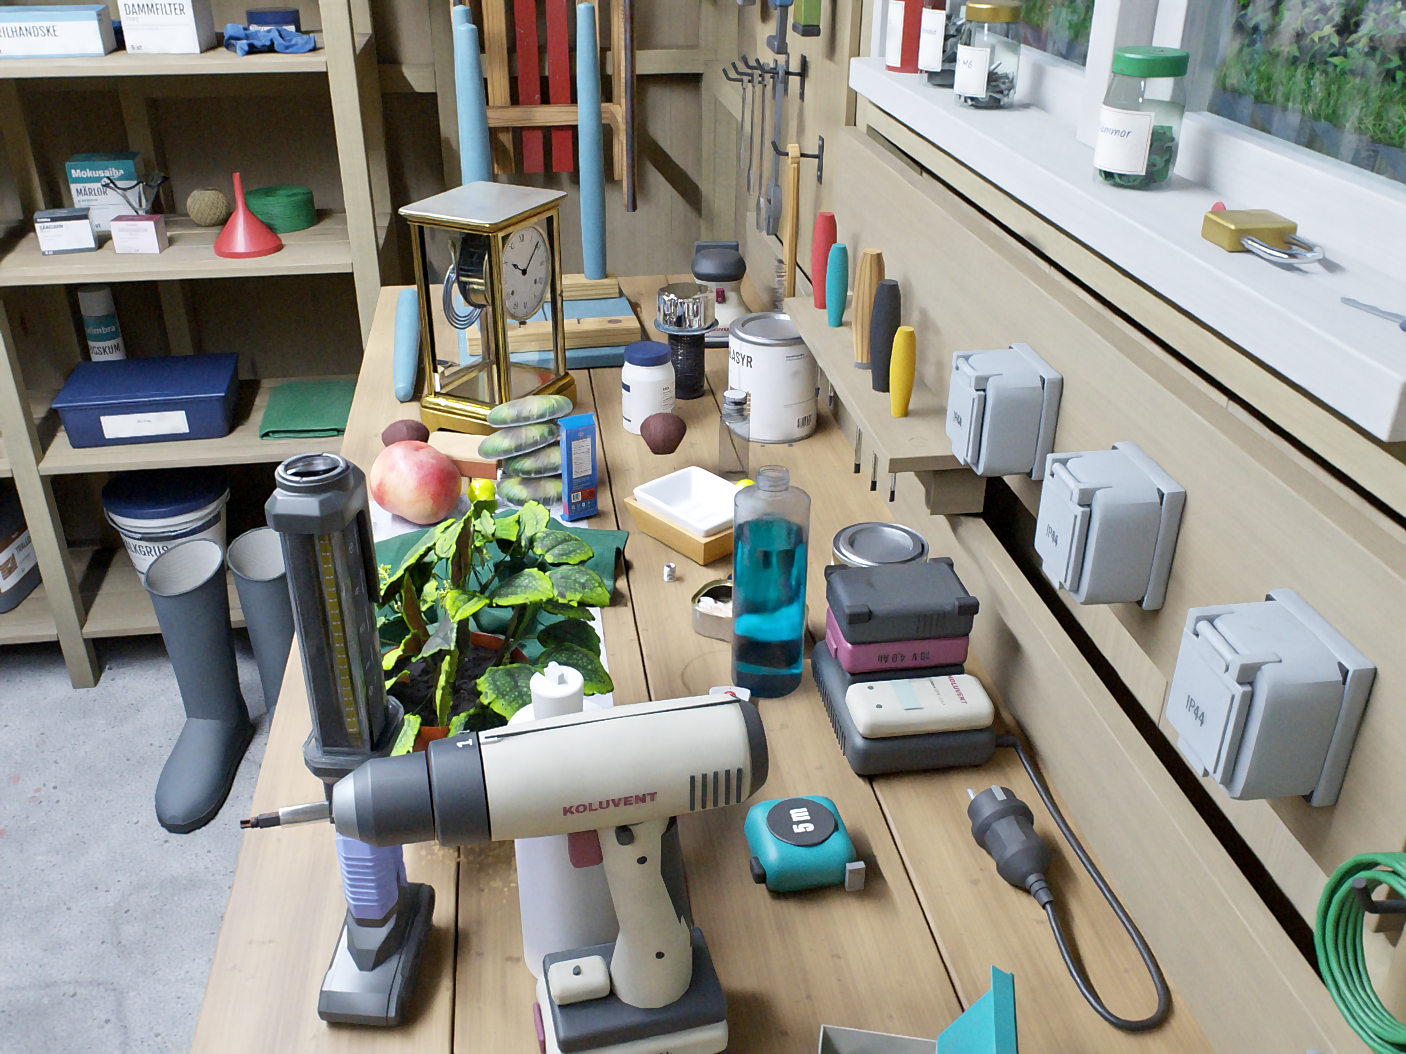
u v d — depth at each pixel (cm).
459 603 80.4
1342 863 56.4
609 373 171.3
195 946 196.2
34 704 251.6
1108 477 74.7
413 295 190.2
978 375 89.1
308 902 85.3
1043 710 97.0
